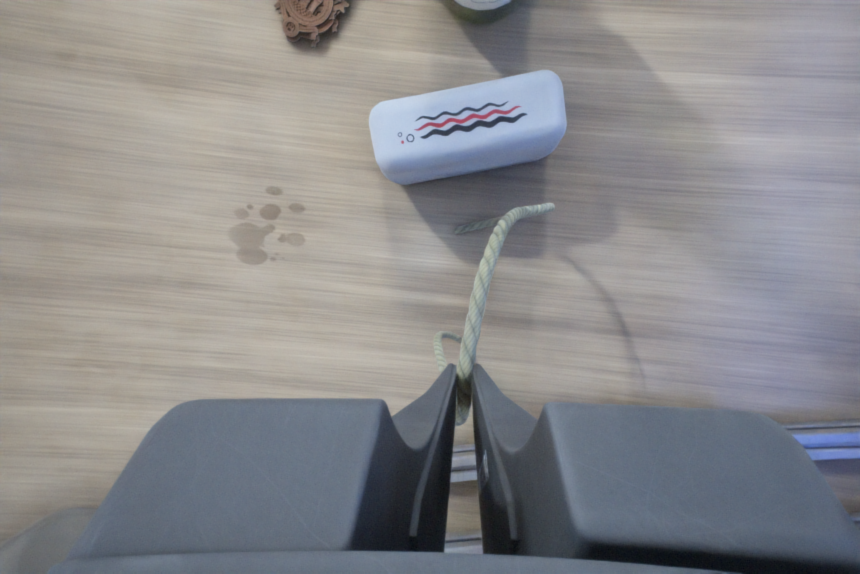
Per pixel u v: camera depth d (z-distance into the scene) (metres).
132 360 0.350
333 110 0.327
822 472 0.350
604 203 0.331
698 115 0.323
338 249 0.338
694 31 0.317
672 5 0.316
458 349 0.345
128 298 0.345
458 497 0.358
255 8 0.321
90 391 0.353
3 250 0.342
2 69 0.329
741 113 0.323
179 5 0.322
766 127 0.324
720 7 0.316
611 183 0.329
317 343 0.346
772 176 0.327
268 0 0.320
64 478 0.361
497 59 0.321
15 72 0.329
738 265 0.334
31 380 0.353
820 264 0.333
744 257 0.334
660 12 0.316
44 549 0.367
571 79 0.322
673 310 0.339
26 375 0.352
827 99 0.321
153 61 0.326
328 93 0.326
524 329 0.342
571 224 0.333
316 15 0.315
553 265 0.337
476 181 0.331
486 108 0.257
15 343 0.350
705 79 0.321
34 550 0.367
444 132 0.259
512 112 0.257
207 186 0.335
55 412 0.355
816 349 0.340
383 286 0.341
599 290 0.338
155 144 0.332
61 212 0.339
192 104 0.328
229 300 0.344
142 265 0.342
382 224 0.335
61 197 0.337
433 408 0.097
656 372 0.344
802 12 0.316
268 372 0.350
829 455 0.327
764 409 0.346
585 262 0.336
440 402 0.101
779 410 0.346
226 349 0.348
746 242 0.332
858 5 0.315
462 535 0.354
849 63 0.319
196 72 0.326
